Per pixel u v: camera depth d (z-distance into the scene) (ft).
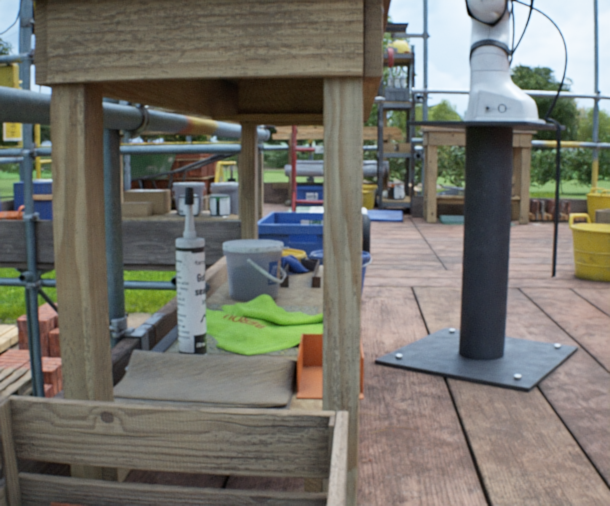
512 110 6.106
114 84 3.531
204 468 2.674
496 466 4.357
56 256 2.847
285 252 9.544
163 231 12.045
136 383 3.665
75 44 2.684
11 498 2.657
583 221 19.274
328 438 2.623
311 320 5.006
